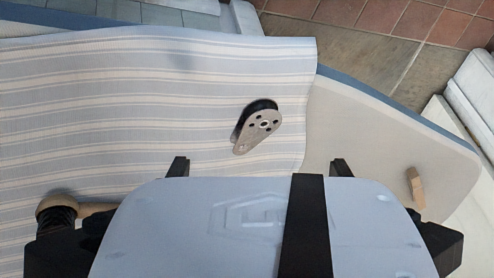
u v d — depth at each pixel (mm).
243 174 430
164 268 117
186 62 336
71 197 348
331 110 435
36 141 318
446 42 1854
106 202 372
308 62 392
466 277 1686
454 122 1880
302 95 403
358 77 1747
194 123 372
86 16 311
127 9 1100
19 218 347
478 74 1894
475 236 1693
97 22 311
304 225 136
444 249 188
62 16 299
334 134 455
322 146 457
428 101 2015
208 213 150
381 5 1603
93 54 302
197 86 353
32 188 338
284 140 427
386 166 524
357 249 138
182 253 125
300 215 144
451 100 1978
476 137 1840
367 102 452
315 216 145
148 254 124
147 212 148
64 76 302
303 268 108
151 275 114
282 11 1442
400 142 510
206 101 365
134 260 120
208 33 342
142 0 1152
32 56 285
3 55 276
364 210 167
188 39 333
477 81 1891
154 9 1152
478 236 1684
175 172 216
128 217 144
